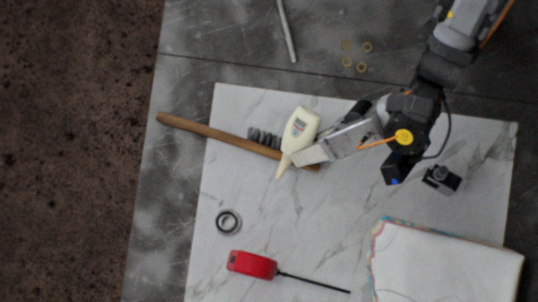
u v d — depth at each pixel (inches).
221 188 82.81
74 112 119.13
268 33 83.71
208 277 82.33
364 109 76.86
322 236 82.52
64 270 117.91
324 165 82.90
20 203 118.44
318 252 82.43
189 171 82.98
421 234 80.79
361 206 82.67
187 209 82.77
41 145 118.89
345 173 82.85
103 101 119.20
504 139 82.99
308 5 83.86
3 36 119.74
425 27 83.52
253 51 83.62
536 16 83.72
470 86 83.36
